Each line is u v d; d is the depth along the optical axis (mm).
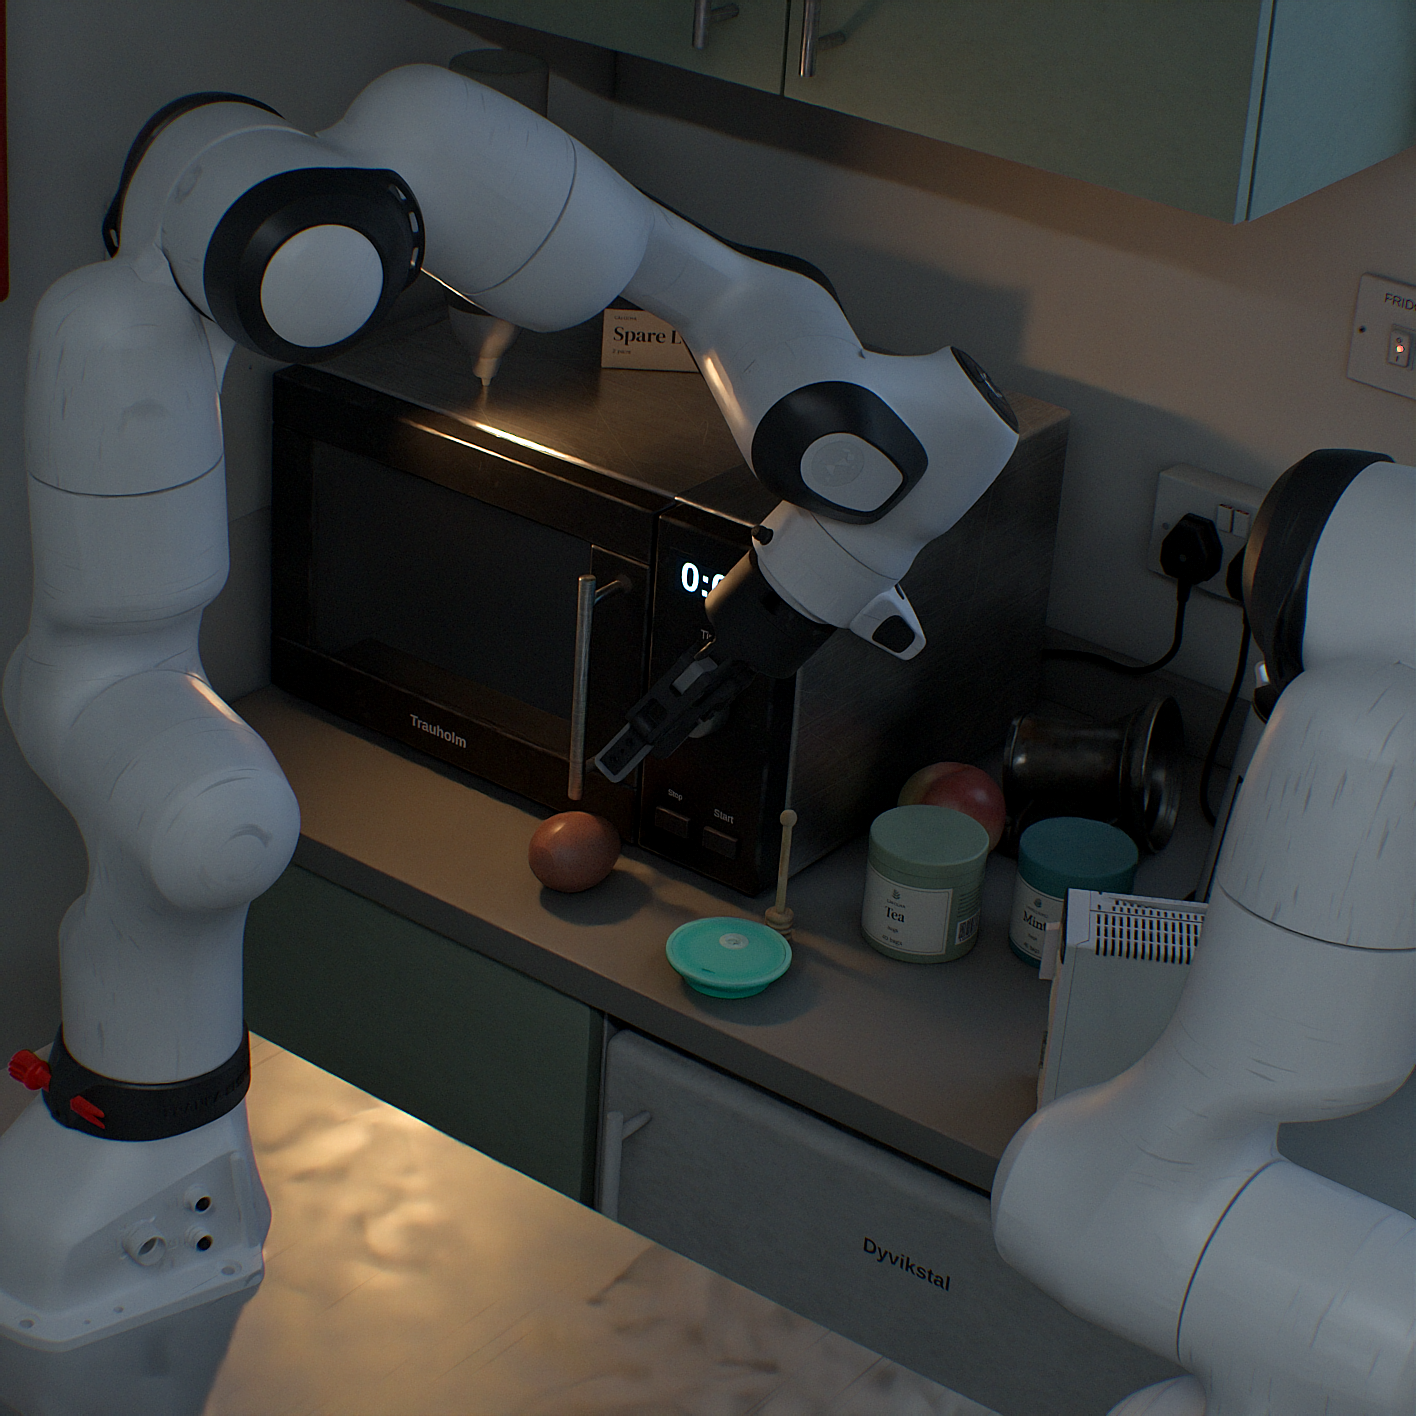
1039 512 2530
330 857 2427
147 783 1766
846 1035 2240
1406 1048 1409
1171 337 2533
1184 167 2113
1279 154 2125
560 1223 2040
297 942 2519
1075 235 2555
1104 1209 1467
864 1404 1898
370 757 2549
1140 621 2645
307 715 2604
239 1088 1945
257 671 2661
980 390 1968
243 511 2574
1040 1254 1499
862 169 2660
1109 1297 1477
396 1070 2498
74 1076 1910
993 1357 2206
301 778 2512
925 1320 2234
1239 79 2065
